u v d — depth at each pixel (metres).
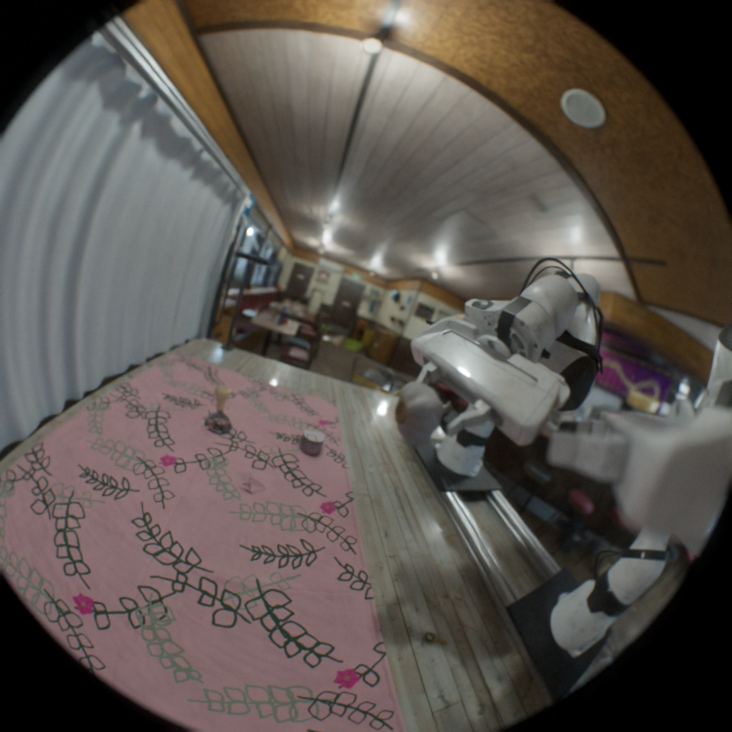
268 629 0.150
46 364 0.209
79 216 0.206
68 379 0.294
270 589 0.216
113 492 0.222
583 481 1.301
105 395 0.403
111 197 0.268
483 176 1.141
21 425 0.119
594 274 1.289
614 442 0.056
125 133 0.185
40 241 0.125
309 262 7.720
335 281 8.020
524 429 0.156
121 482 0.250
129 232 0.393
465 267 3.315
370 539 0.377
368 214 2.782
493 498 0.549
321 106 0.941
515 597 0.198
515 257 2.079
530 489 1.734
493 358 0.230
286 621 0.172
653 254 0.483
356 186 2.074
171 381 0.628
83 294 0.299
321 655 0.126
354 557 0.324
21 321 0.124
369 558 0.329
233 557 0.248
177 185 0.482
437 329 0.303
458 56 0.322
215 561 0.226
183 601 0.136
